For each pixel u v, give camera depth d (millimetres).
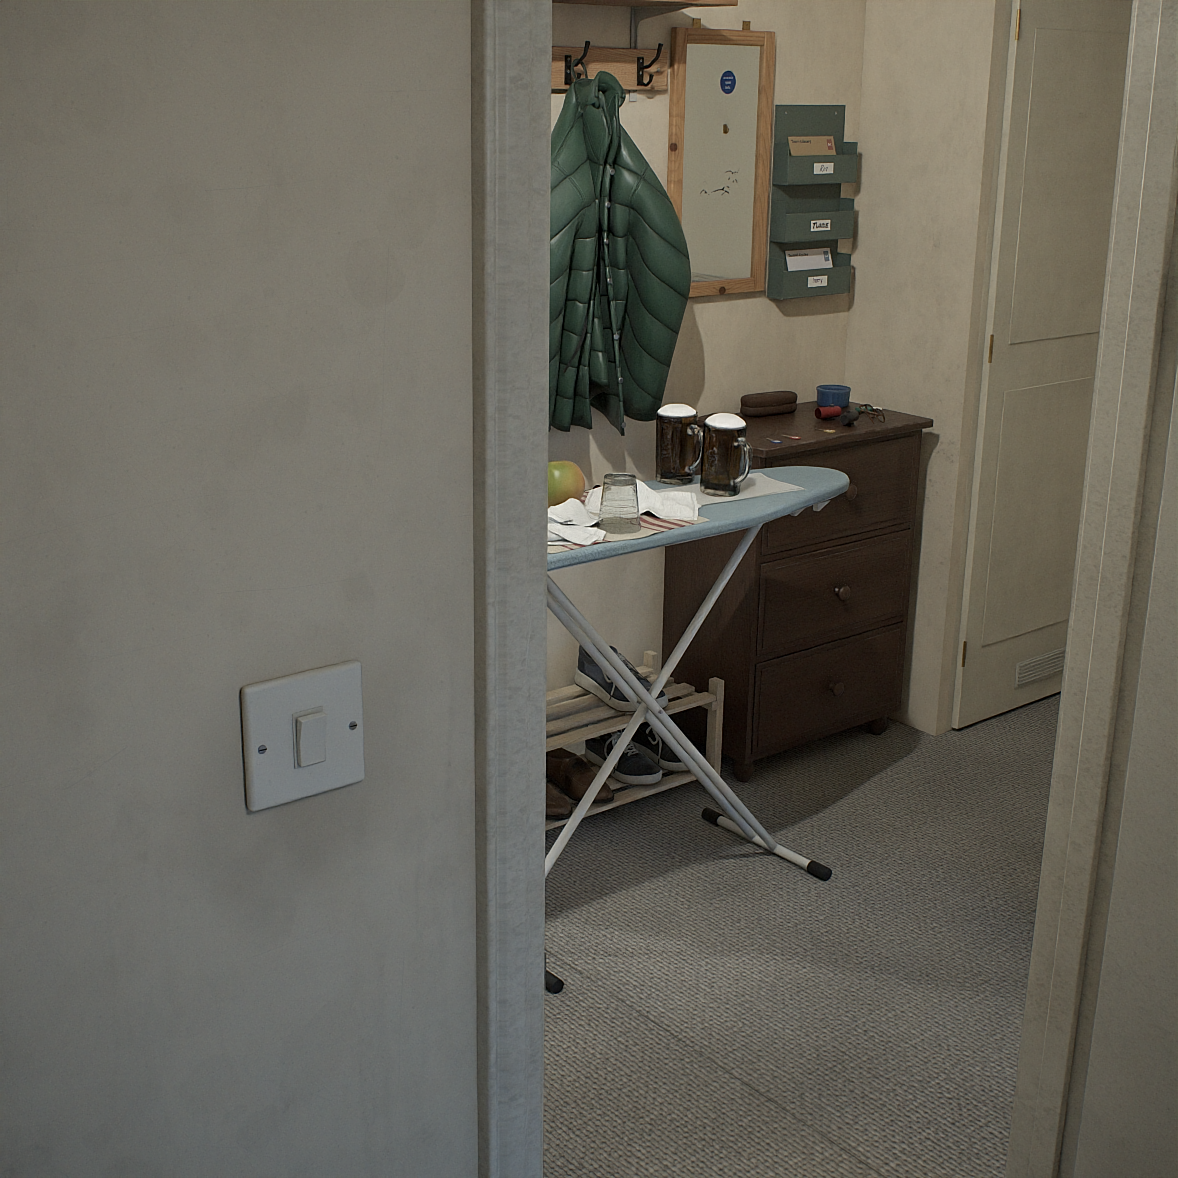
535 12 1019
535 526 1121
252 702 1012
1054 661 4517
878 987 3090
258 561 1001
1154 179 1630
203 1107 1075
